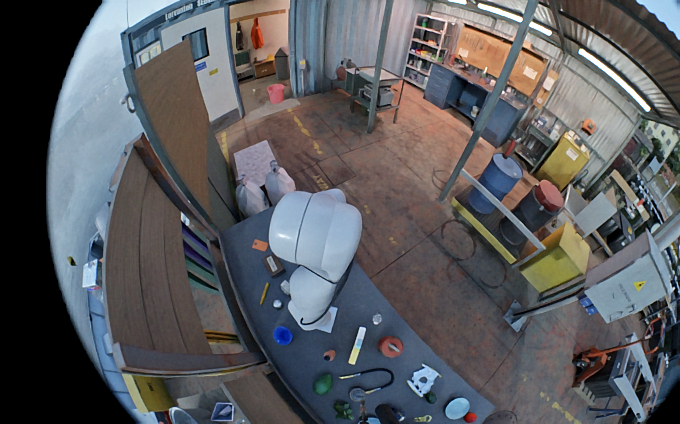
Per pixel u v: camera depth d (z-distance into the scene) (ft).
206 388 1.850
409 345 2.285
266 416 0.827
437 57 11.984
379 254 5.919
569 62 6.630
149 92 1.119
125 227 0.646
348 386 1.763
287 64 12.281
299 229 0.642
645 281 1.145
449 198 7.862
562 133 8.978
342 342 2.181
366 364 2.025
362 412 0.832
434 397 1.677
